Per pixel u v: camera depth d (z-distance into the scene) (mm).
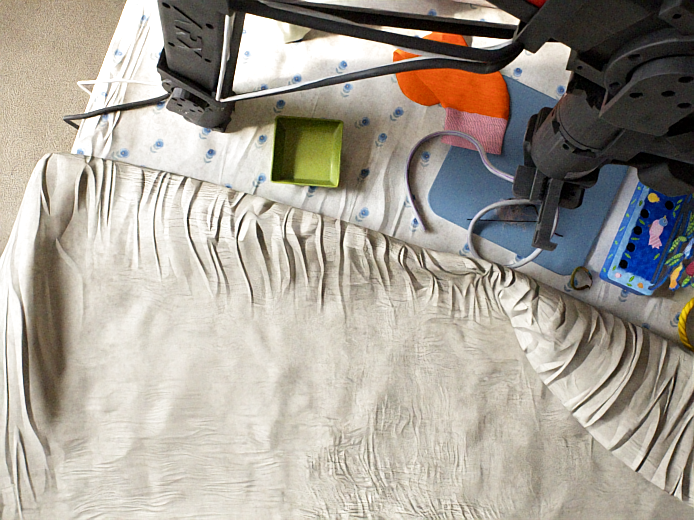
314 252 488
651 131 249
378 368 523
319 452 517
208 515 506
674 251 507
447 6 569
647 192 533
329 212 553
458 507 509
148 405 522
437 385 522
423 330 524
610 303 546
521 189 392
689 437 475
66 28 1191
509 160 553
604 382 473
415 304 525
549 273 548
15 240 529
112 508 514
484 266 465
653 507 513
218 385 523
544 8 195
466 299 524
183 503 512
